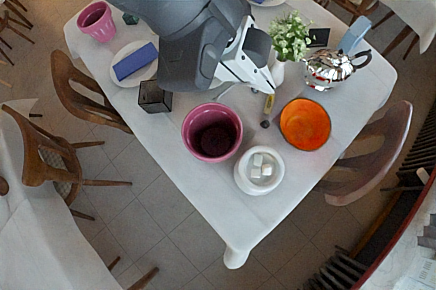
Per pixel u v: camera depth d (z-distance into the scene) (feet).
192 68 0.577
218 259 3.965
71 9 6.014
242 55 0.730
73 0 6.153
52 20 6.013
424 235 1.890
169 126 2.013
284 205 1.787
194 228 4.134
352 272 2.519
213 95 2.053
